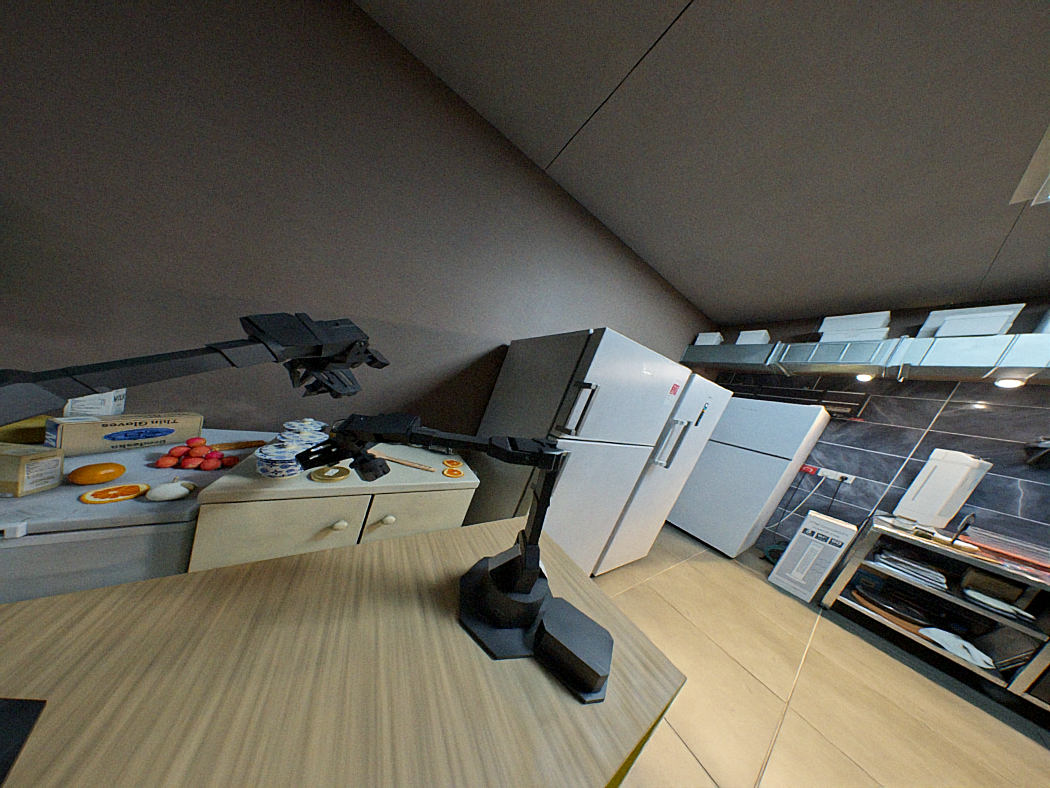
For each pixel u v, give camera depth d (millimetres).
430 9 716
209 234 743
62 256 639
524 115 940
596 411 865
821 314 1851
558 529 990
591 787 257
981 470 1434
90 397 626
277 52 698
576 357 837
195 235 731
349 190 859
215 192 723
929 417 1681
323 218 850
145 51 606
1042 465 1371
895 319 1601
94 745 219
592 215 1359
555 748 279
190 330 785
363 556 488
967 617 1436
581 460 915
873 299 1557
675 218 1266
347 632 350
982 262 1140
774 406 1888
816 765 768
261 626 335
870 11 569
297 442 556
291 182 789
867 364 1454
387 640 351
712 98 777
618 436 986
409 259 1010
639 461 1141
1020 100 650
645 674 380
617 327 1745
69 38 559
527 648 375
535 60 778
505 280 1237
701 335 2212
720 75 723
